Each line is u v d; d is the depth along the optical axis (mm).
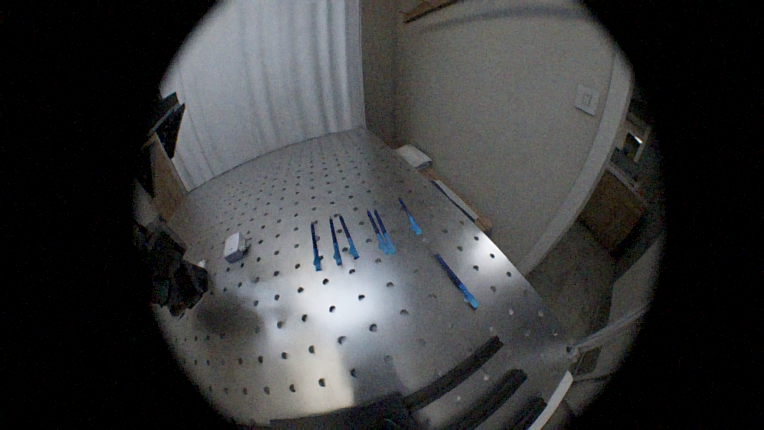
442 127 1022
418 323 207
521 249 688
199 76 238
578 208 377
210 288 181
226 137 522
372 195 425
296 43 465
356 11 481
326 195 423
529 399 91
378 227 345
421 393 122
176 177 354
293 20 373
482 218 836
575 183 373
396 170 521
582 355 402
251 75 443
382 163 557
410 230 340
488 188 821
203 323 123
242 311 177
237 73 383
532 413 65
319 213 372
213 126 433
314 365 149
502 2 285
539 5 178
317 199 411
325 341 178
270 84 528
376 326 212
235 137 562
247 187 464
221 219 336
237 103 472
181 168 384
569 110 318
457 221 360
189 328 95
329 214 370
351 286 248
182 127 293
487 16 389
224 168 587
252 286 217
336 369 150
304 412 91
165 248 67
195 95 277
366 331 197
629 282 347
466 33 540
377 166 540
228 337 131
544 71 335
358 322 206
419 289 248
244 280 221
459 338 187
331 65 619
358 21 498
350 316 211
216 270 217
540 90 389
